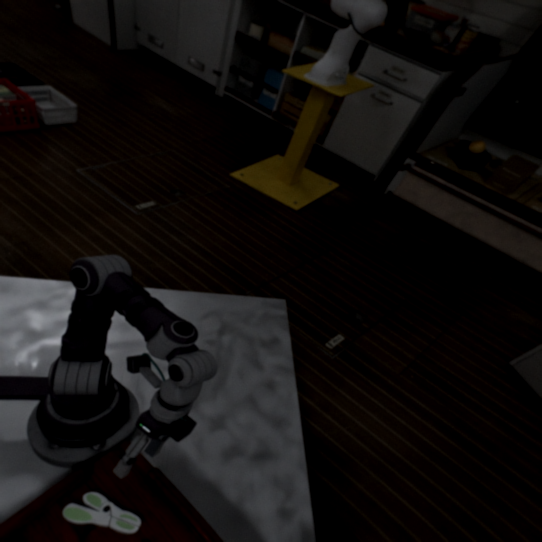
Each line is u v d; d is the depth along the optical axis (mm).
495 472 1568
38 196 2133
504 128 2735
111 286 527
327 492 1385
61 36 3624
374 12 1901
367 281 2192
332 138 3008
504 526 1449
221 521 741
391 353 1866
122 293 518
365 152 2902
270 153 2984
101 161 2470
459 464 1556
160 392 499
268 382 953
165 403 496
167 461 790
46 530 603
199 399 890
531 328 2190
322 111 2307
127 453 526
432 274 2350
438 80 2424
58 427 679
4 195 2086
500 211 2454
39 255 1854
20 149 2385
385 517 1373
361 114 2784
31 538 597
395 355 1863
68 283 1040
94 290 534
